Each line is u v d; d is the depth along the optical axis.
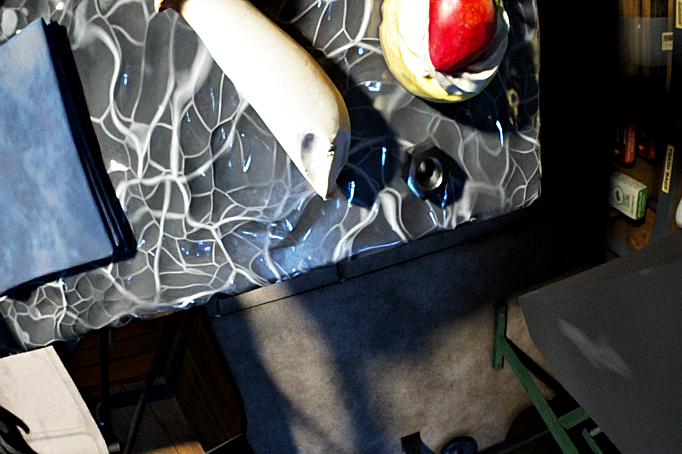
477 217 0.286
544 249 1.467
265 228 0.263
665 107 1.154
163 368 0.917
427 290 1.448
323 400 1.597
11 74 0.185
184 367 1.037
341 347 1.494
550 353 0.069
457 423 1.814
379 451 1.802
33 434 0.657
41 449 0.659
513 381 1.762
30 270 0.235
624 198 1.170
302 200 0.259
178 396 0.953
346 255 0.281
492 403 1.801
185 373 1.036
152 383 0.855
